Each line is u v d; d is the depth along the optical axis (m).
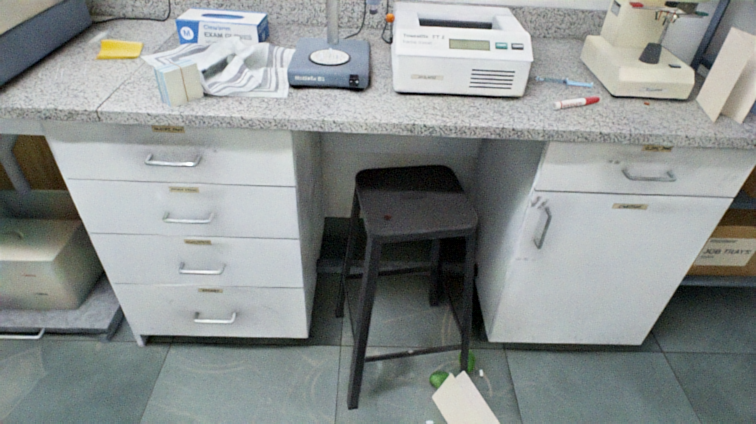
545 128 1.035
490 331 1.526
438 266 1.620
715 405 1.508
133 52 1.225
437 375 1.474
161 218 1.201
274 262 1.304
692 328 1.747
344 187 1.886
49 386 1.436
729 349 1.682
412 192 1.213
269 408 1.420
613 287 1.389
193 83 1.030
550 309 1.446
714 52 1.568
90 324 1.568
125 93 1.055
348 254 1.502
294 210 1.192
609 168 1.127
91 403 1.402
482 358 1.597
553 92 1.186
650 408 1.488
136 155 1.085
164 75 0.970
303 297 1.395
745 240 1.661
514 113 1.083
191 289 1.366
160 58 1.214
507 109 1.097
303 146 1.252
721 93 1.088
